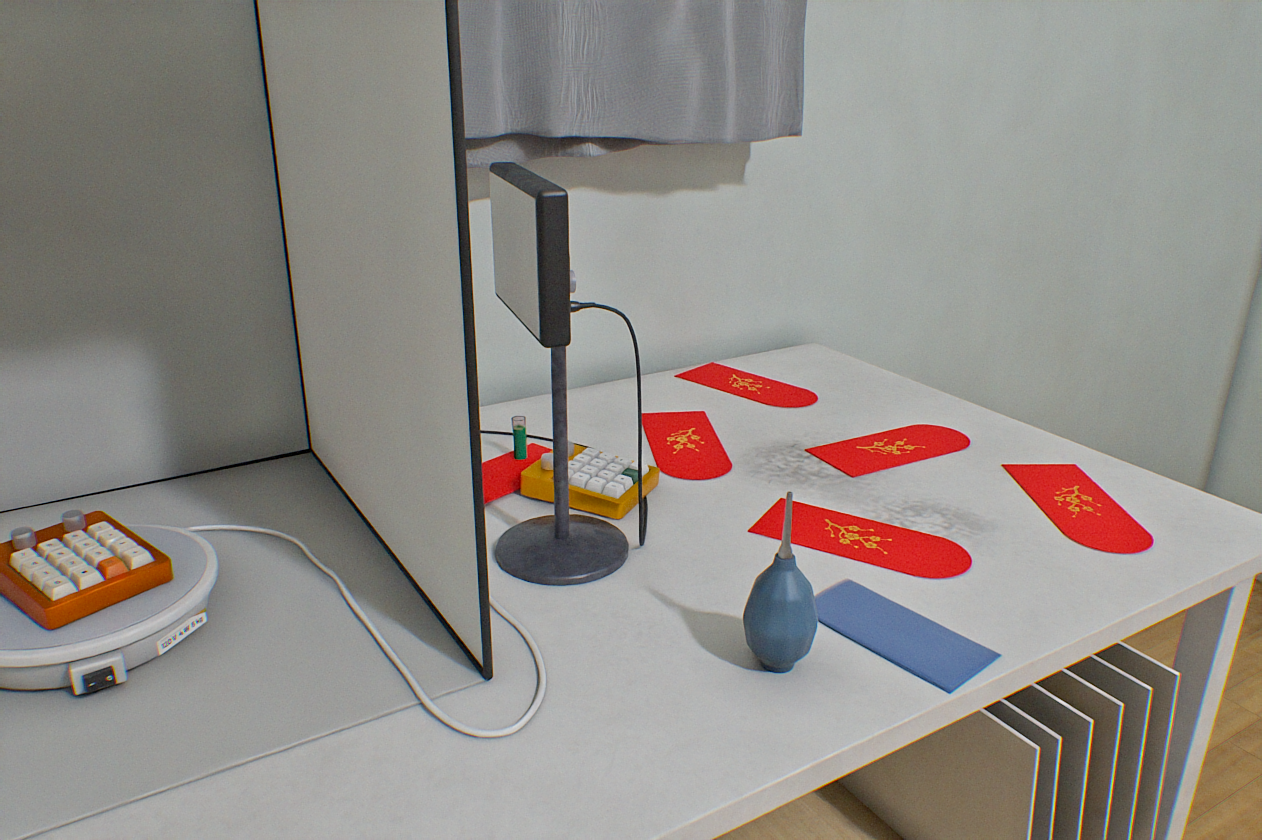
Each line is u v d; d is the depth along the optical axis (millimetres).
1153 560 913
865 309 1611
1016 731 871
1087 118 1752
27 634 706
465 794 626
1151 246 1986
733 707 709
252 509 985
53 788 623
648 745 670
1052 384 1958
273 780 636
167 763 645
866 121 1483
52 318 940
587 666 753
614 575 879
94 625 717
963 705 732
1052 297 1866
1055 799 899
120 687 718
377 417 857
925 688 732
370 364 844
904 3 1449
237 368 1047
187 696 709
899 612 824
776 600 715
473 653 751
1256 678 2002
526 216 743
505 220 813
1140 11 1735
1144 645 2106
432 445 741
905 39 1472
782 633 717
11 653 687
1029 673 769
